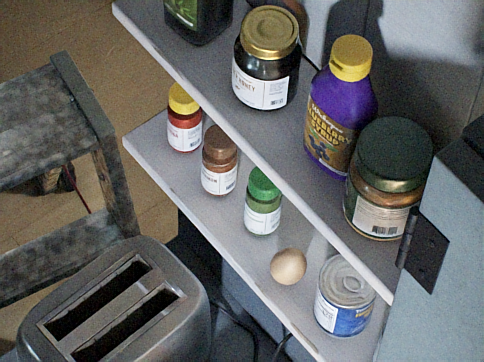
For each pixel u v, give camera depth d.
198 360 1.858
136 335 1.722
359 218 1.262
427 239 0.677
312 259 1.570
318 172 1.327
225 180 1.577
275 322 1.879
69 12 3.412
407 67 1.250
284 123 1.357
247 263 1.564
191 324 1.752
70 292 1.753
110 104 3.263
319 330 1.521
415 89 1.260
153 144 1.649
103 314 1.736
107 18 3.405
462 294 0.682
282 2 1.383
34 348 1.709
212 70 1.389
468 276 0.666
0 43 3.351
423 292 0.718
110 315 1.736
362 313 1.468
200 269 1.993
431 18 1.172
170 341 1.735
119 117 3.243
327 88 1.228
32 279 2.404
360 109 1.222
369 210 1.240
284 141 1.345
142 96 3.279
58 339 1.793
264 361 1.917
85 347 1.727
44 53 3.339
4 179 2.253
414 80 1.253
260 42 1.289
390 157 1.205
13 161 2.273
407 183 1.198
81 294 1.751
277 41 1.291
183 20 1.376
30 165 2.271
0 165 2.268
